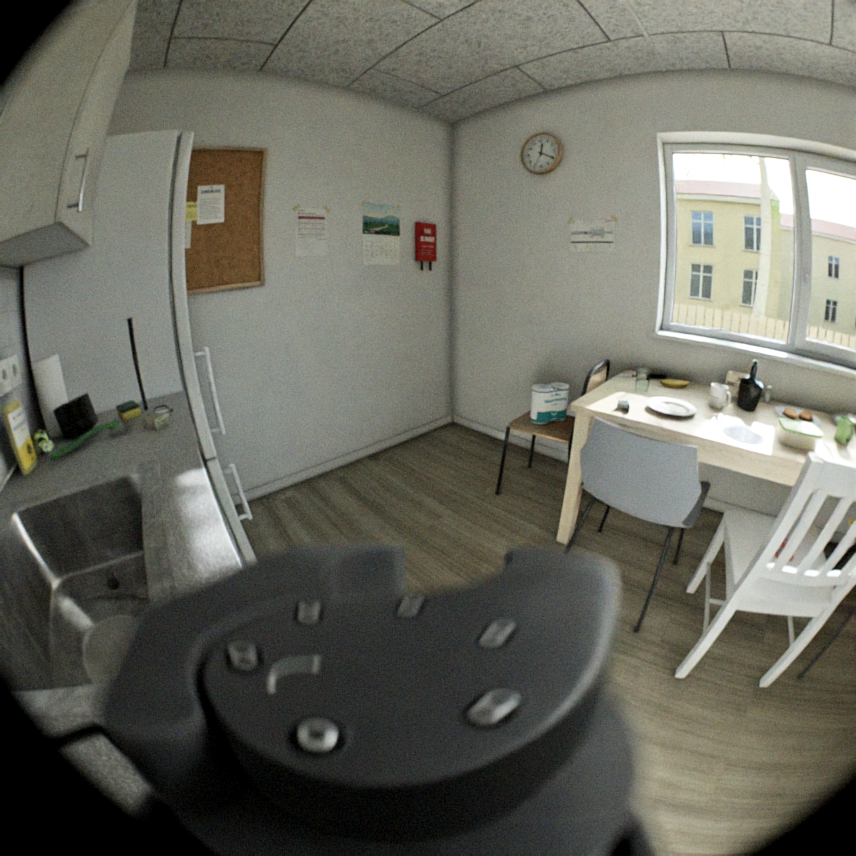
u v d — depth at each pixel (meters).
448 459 2.343
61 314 0.512
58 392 0.478
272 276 1.623
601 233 1.768
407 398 2.557
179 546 0.299
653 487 0.903
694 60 0.963
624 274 1.745
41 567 0.199
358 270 2.023
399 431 2.560
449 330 2.743
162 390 0.854
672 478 0.854
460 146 2.249
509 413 2.544
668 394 1.415
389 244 2.144
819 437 0.766
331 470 2.144
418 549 1.488
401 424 2.562
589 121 1.583
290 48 0.999
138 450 0.504
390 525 1.649
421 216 2.280
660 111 1.292
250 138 1.272
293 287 1.733
